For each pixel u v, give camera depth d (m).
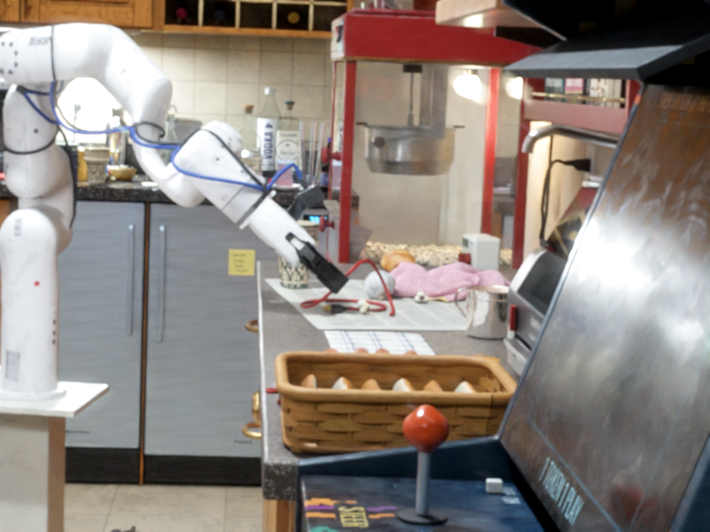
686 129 1.116
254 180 2.337
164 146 2.377
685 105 1.142
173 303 4.752
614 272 1.157
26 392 2.624
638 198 1.170
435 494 1.250
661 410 0.941
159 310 4.702
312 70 5.283
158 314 4.704
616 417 1.021
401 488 1.264
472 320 2.214
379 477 1.296
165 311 4.753
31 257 2.593
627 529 0.920
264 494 1.470
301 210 2.358
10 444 2.634
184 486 4.845
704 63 1.278
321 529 1.141
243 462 4.853
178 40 5.242
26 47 2.465
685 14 1.002
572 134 2.024
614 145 2.030
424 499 1.174
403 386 1.628
